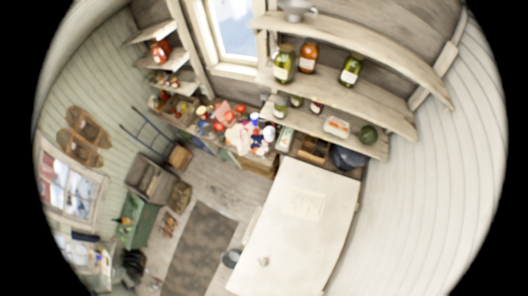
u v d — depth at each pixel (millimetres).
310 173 987
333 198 893
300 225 823
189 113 1342
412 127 511
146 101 1387
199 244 1459
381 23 381
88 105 609
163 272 1140
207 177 1919
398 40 394
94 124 719
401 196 511
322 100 588
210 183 1878
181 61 865
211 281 1192
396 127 514
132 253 1062
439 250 123
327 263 675
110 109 910
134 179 1405
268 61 750
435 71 323
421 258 184
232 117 1190
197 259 1345
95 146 760
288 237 788
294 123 864
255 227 829
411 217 375
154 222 1544
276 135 1204
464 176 152
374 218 661
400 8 263
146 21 736
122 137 1157
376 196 749
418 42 326
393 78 568
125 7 508
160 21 736
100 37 447
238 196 1796
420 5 177
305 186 945
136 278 883
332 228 795
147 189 1470
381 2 298
